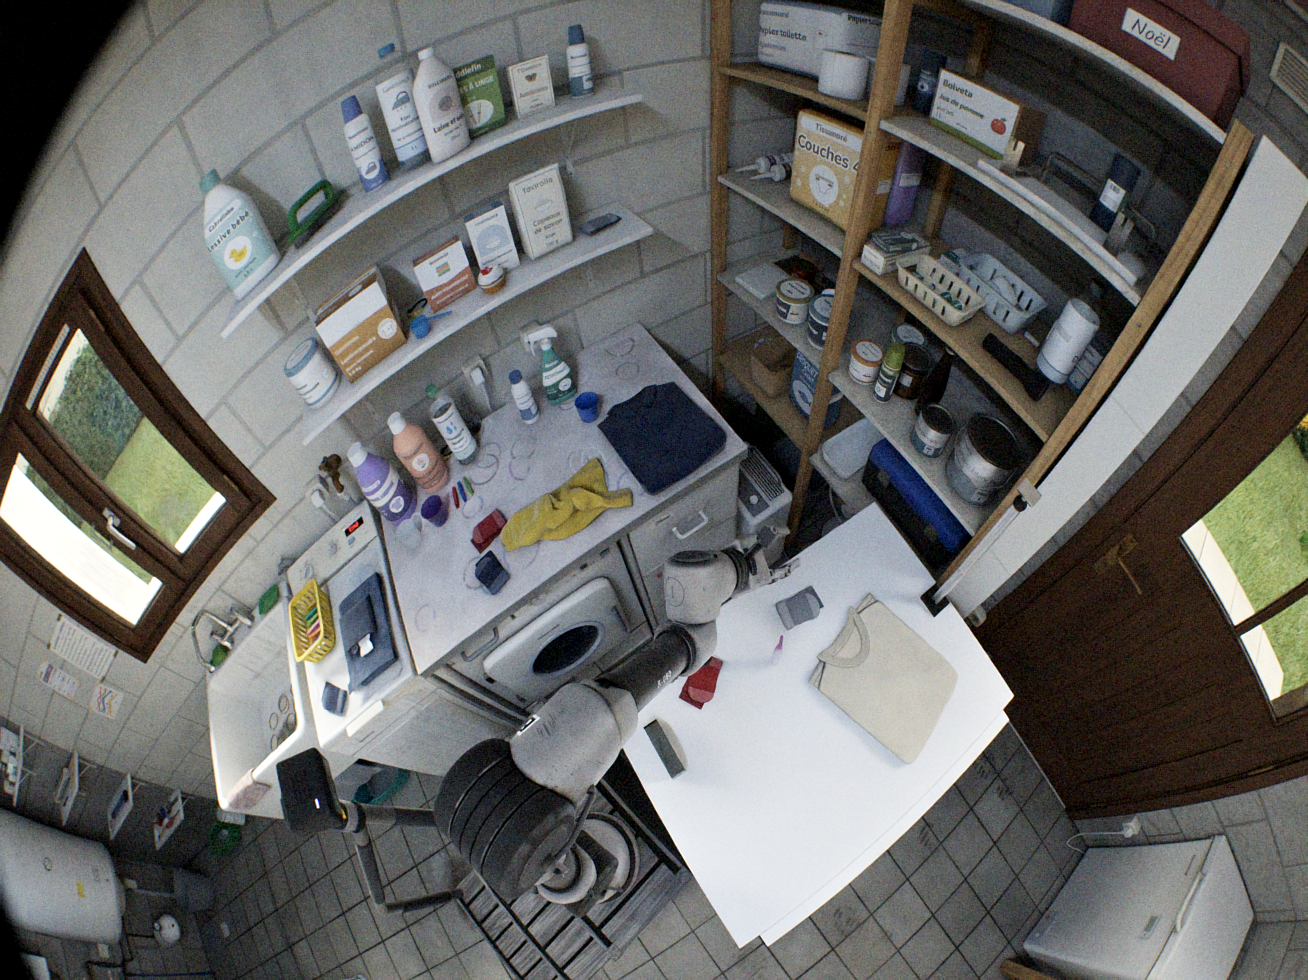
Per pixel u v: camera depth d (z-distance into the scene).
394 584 1.106
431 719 1.178
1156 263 0.546
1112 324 0.751
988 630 1.695
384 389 0.995
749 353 1.788
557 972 0.920
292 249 0.506
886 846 0.868
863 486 1.540
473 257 0.927
